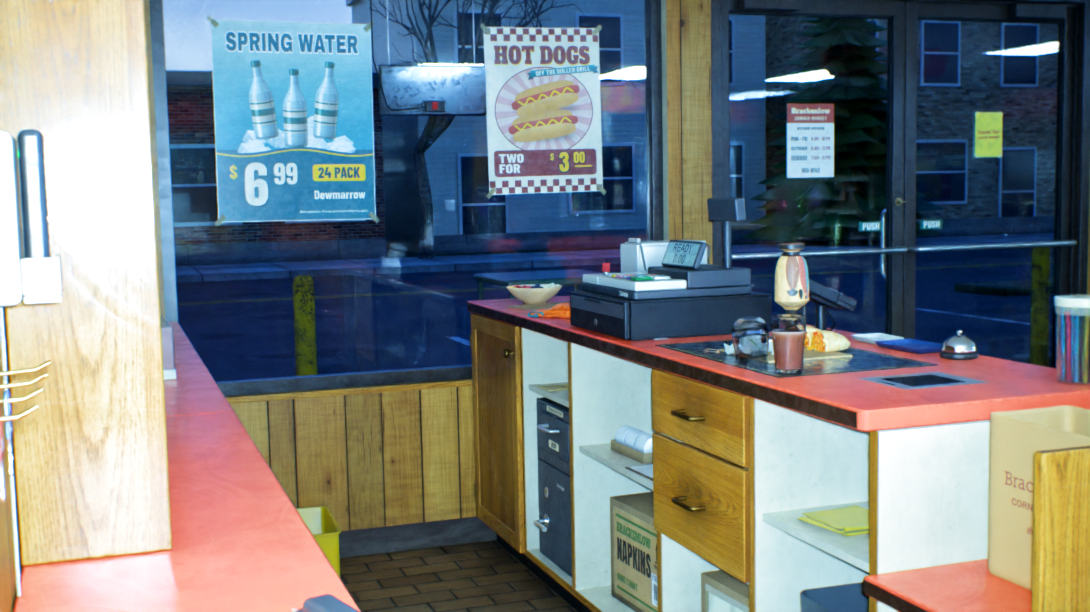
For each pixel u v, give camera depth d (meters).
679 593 3.183
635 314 3.300
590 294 3.564
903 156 5.267
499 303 4.479
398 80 4.496
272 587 1.353
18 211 1.252
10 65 1.397
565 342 4.181
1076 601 1.841
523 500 4.187
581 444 3.732
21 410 1.432
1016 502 2.168
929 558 2.296
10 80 1.398
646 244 3.596
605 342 3.352
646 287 3.317
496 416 4.390
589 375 3.721
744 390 2.631
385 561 4.509
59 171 1.423
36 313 1.428
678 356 2.981
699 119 4.888
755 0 4.922
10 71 1.397
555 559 4.009
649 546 3.452
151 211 1.460
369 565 4.465
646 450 3.475
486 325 4.432
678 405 2.972
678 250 3.509
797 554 2.728
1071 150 5.554
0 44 1.392
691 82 4.863
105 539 1.475
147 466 1.483
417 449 4.624
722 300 3.381
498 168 4.707
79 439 1.455
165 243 4.309
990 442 2.222
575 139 4.798
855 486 2.762
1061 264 5.590
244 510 1.687
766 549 2.701
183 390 2.746
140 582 1.380
